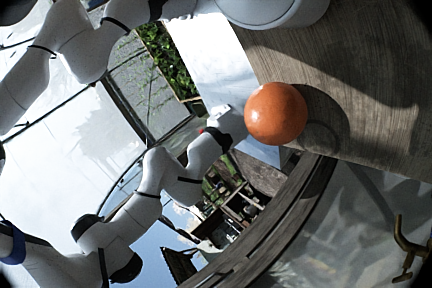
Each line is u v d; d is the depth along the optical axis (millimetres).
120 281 202
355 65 84
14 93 98
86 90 1437
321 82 128
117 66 1614
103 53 250
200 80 599
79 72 229
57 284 56
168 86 2113
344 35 74
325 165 543
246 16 83
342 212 426
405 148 66
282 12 66
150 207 389
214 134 521
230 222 2346
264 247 423
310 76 135
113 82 1682
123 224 333
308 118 174
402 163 73
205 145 507
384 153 95
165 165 447
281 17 70
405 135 62
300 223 424
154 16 282
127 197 1212
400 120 64
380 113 84
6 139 421
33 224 445
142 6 235
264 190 2530
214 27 343
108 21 209
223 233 2615
